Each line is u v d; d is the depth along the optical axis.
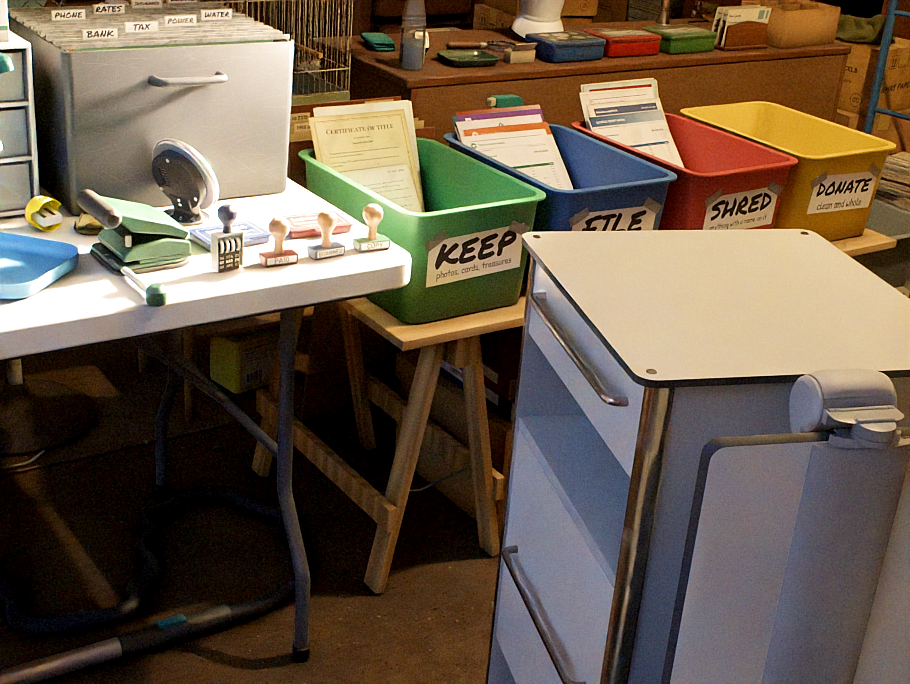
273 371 2.722
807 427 1.339
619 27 3.423
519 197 2.312
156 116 2.031
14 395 2.862
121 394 3.071
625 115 2.788
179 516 2.610
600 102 2.763
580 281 1.574
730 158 2.747
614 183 2.576
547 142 2.668
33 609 2.299
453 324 2.235
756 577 1.367
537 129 2.673
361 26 5.868
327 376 2.972
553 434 1.779
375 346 3.007
